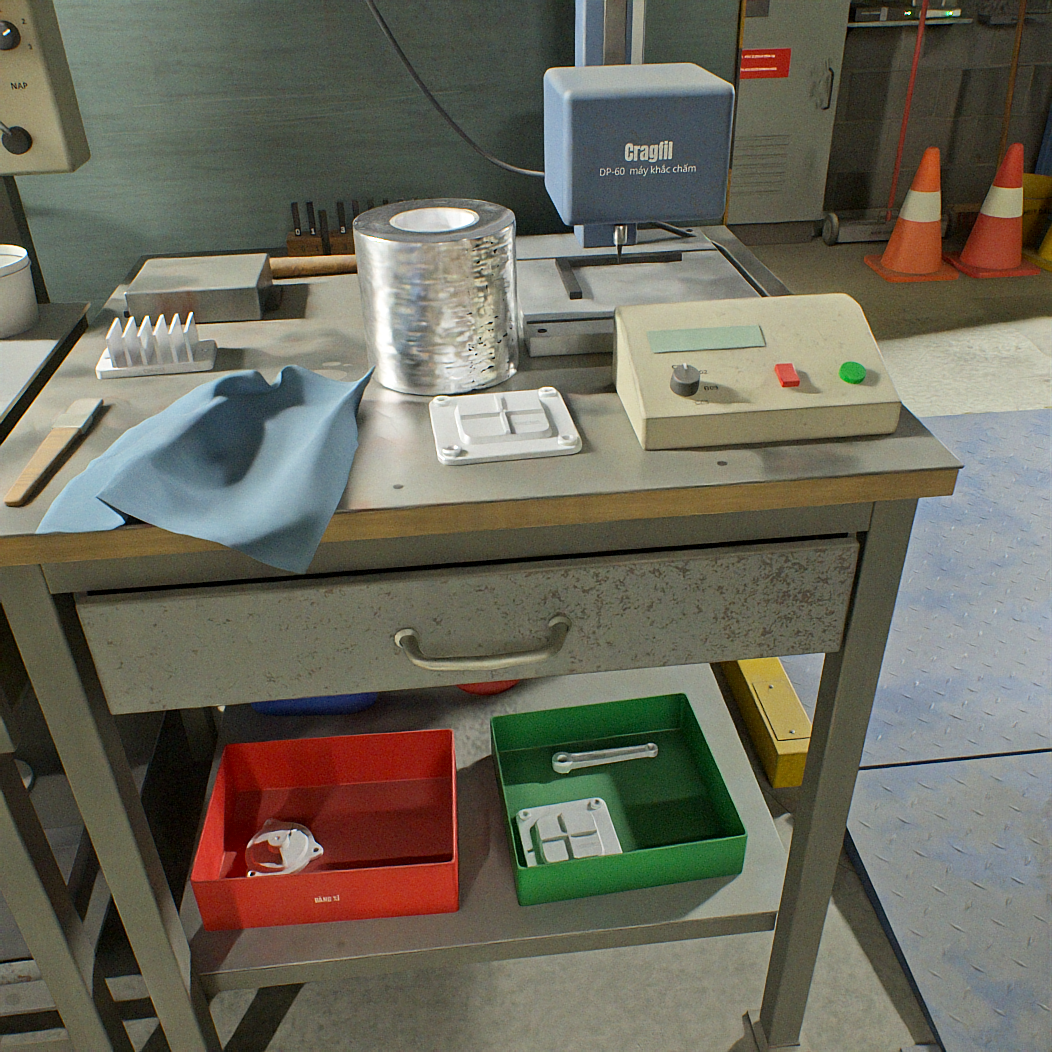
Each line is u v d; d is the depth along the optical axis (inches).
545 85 41.66
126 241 52.02
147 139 49.53
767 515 32.25
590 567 31.82
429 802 52.05
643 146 38.21
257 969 44.32
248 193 51.42
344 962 44.65
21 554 29.20
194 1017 43.06
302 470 29.67
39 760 57.60
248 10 47.03
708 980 52.72
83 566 30.46
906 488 31.42
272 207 51.92
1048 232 151.33
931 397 112.84
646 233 50.12
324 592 31.19
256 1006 51.95
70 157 44.62
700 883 47.60
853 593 34.66
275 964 44.39
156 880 39.08
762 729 64.34
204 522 28.59
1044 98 168.98
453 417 34.11
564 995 52.15
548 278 44.46
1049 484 92.43
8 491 30.82
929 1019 50.21
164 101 48.70
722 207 39.88
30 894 38.43
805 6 143.01
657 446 32.24
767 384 32.64
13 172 44.61
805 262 154.98
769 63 146.57
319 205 52.12
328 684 33.19
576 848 48.71
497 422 33.18
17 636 31.56
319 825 50.89
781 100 149.56
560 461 31.79
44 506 30.00
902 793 61.26
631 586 32.39
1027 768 62.73
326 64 48.62
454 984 52.79
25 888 38.22
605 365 38.25
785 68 147.18
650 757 54.47
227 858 49.23
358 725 57.19
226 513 29.20
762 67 146.76
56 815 54.07
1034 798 60.85
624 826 50.46
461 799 52.33
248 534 28.19
